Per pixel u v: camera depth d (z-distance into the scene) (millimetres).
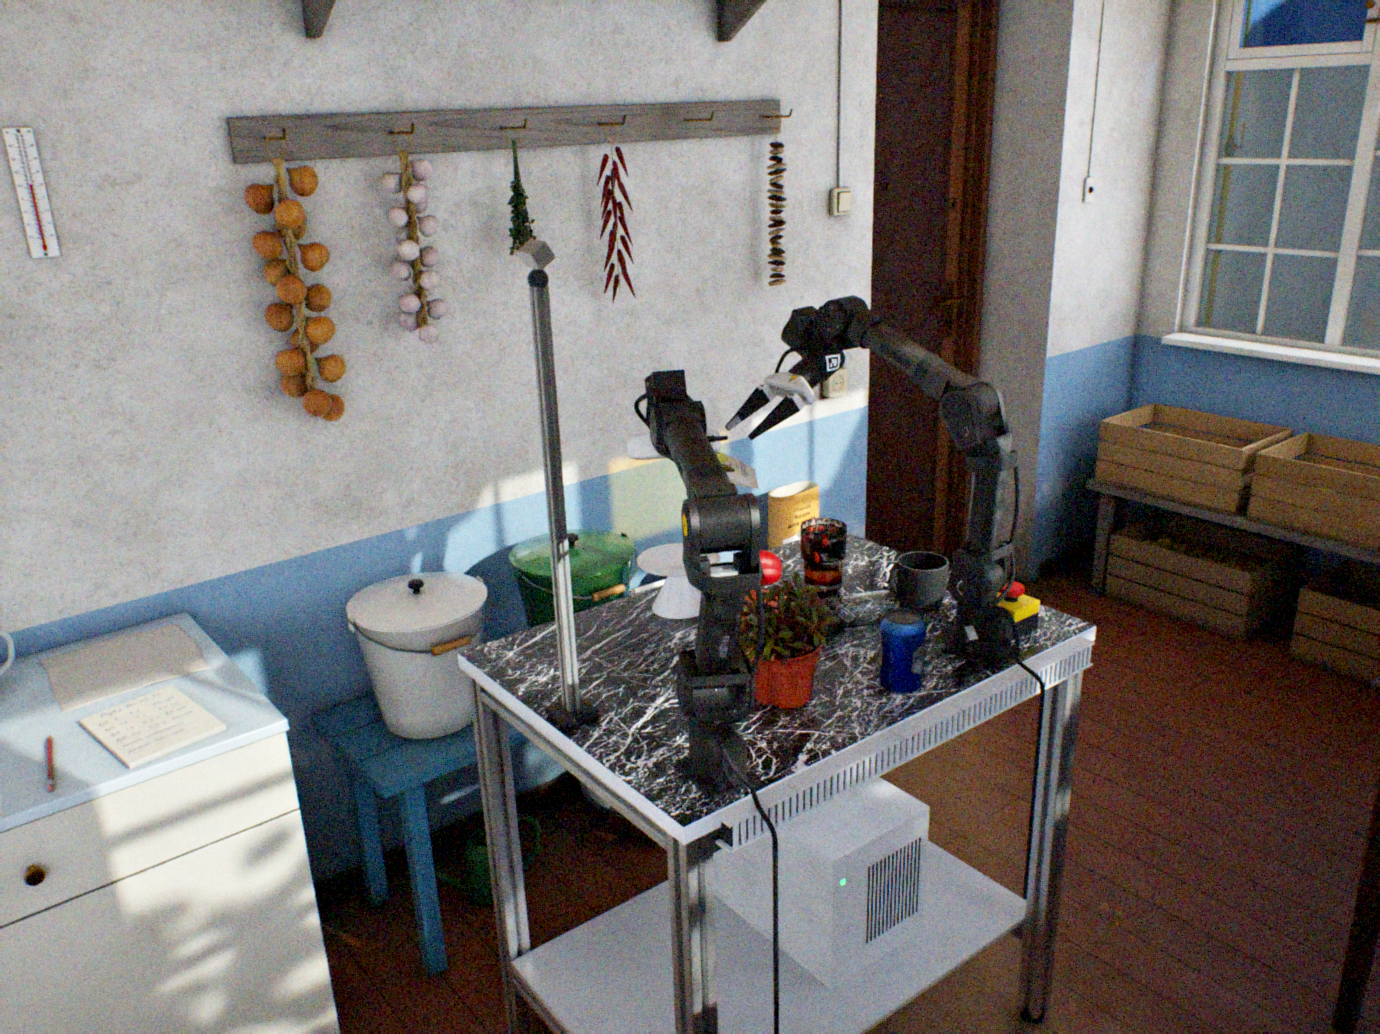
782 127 2865
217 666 1982
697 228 2775
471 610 2235
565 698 1665
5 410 1933
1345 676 3423
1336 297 3654
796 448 3195
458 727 2321
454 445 2501
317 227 2190
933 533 4304
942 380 1713
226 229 2085
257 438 2220
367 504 2404
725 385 2964
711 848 1464
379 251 2280
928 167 3754
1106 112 3725
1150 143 3935
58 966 1670
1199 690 3372
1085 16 3528
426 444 2456
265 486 2254
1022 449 4033
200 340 2106
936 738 1646
